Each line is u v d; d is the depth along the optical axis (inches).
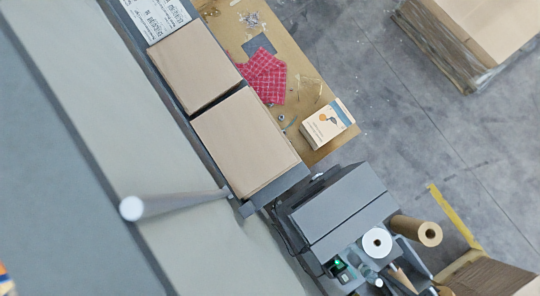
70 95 12.39
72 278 9.41
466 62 87.67
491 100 96.67
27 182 9.79
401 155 94.17
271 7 100.52
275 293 25.81
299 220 48.61
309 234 48.33
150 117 23.83
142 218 11.41
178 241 13.26
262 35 61.49
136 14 38.28
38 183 9.79
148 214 10.68
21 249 9.52
